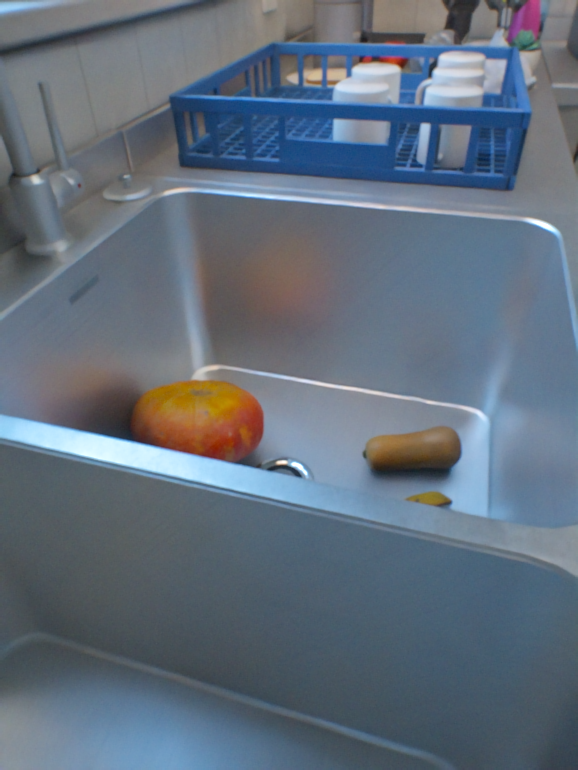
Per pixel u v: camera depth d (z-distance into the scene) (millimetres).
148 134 854
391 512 333
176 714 525
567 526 323
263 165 811
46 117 599
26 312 547
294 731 512
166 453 375
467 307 759
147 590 461
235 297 858
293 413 853
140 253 728
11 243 624
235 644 475
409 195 739
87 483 389
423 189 755
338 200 724
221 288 856
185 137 817
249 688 522
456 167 784
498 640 360
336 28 1306
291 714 522
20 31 571
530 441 564
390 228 723
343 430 821
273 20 1307
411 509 335
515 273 708
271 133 948
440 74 836
